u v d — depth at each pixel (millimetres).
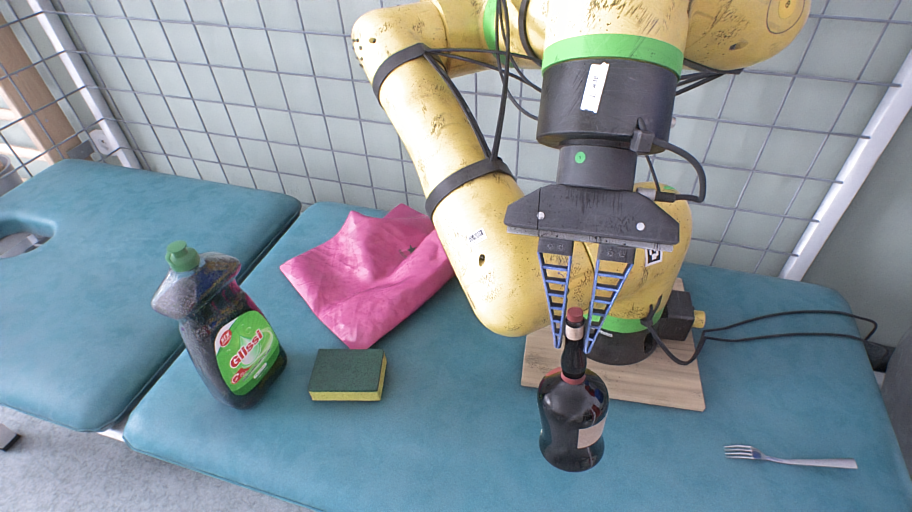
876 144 902
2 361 771
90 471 1143
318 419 685
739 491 601
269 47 1175
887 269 1106
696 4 353
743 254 1189
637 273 581
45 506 1087
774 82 917
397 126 661
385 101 668
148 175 1157
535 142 1103
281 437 669
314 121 1288
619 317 666
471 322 805
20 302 858
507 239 547
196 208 1048
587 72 333
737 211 1117
